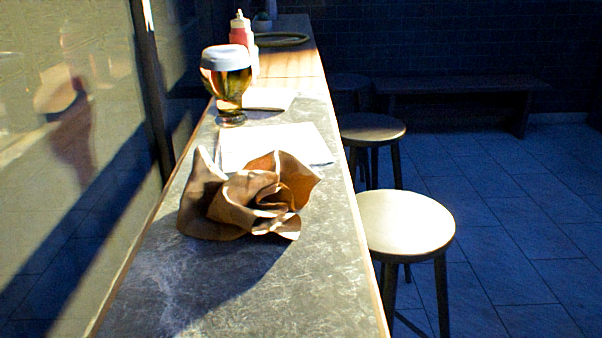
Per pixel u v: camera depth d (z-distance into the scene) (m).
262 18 1.962
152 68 1.120
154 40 1.126
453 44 3.445
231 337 0.452
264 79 1.338
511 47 3.464
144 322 0.473
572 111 3.723
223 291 0.513
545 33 3.419
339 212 0.660
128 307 0.493
